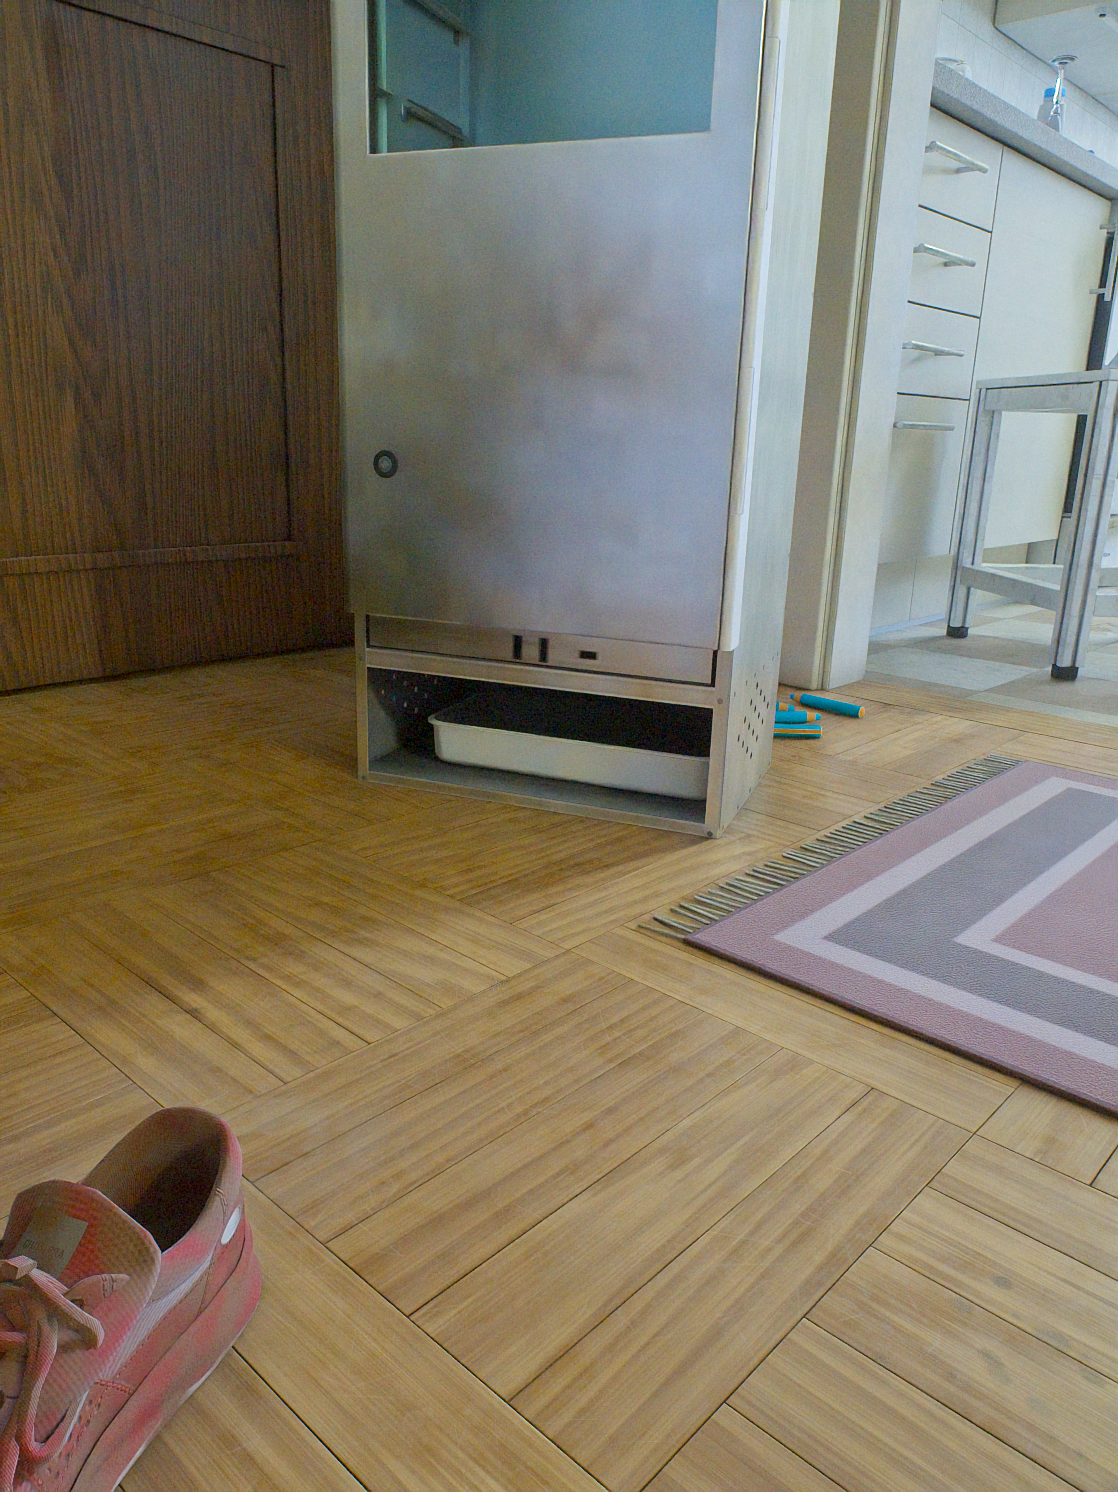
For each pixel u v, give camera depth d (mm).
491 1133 582
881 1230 519
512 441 971
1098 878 936
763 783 1181
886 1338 457
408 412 1001
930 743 1358
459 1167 554
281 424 1648
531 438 964
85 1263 373
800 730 1358
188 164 1462
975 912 861
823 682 1630
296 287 1617
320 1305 465
